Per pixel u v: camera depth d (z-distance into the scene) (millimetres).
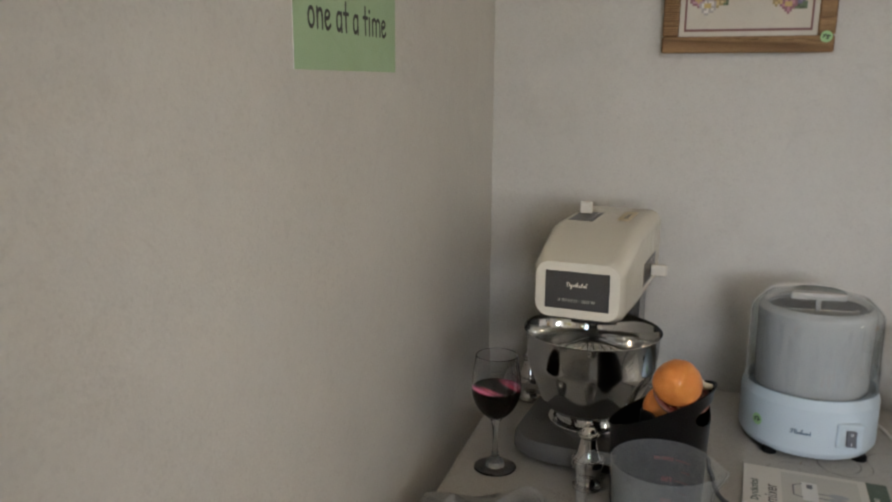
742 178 1462
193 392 647
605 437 1232
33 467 490
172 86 595
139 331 577
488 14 1481
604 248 1150
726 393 1511
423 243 1199
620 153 1515
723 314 1520
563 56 1509
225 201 673
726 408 1442
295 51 771
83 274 519
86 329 525
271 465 784
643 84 1478
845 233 1432
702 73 1446
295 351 816
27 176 470
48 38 479
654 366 1217
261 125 722
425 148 1178
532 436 1234
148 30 565
